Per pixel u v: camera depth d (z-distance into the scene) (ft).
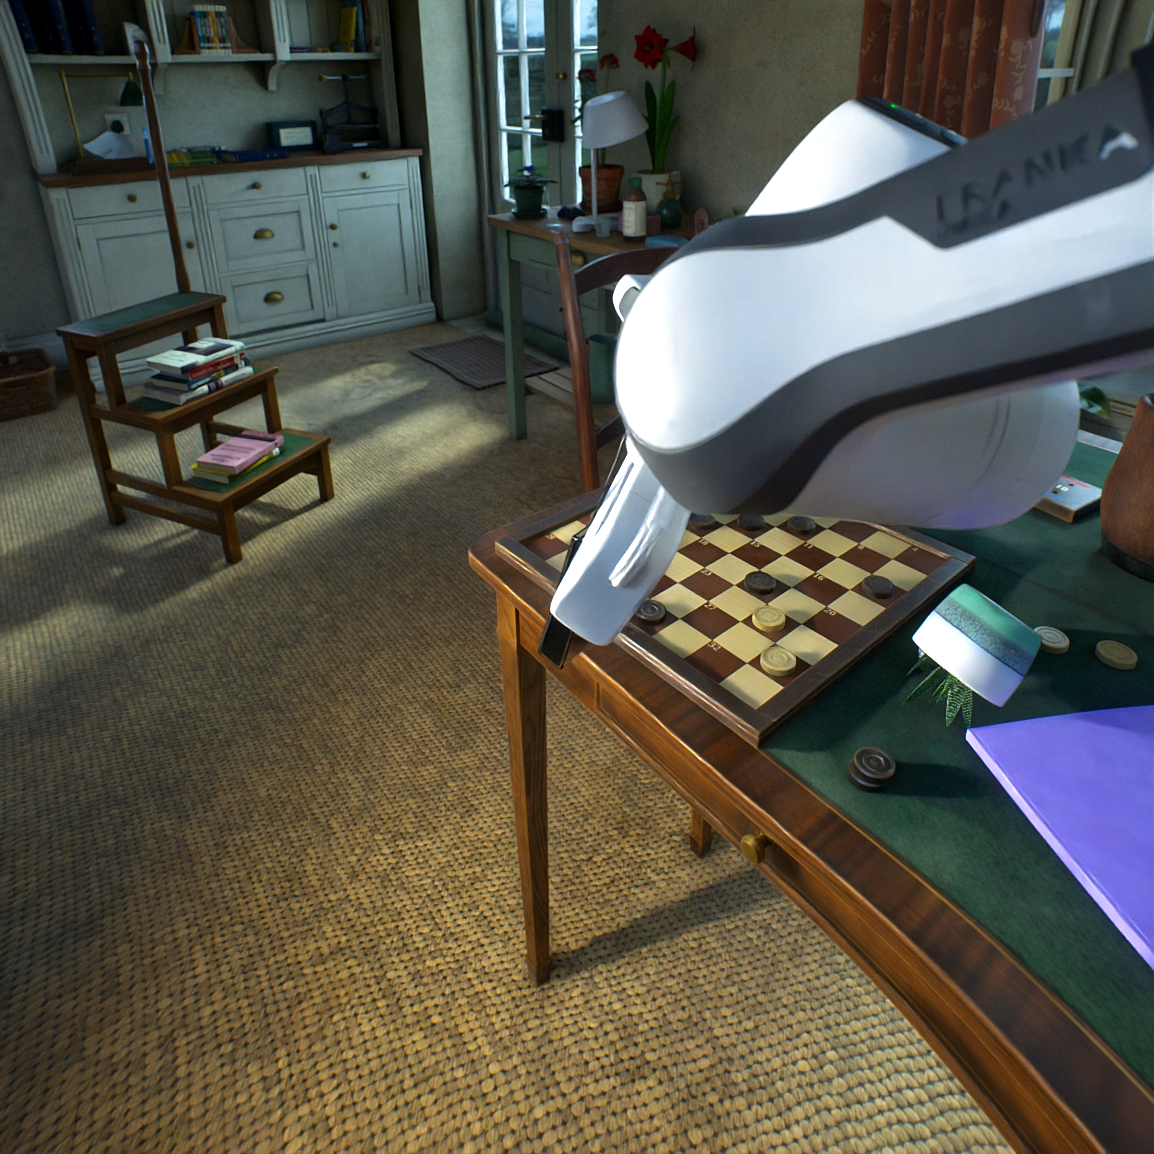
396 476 8.497
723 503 0.828
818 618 2.500
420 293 13.392
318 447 7.768
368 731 5.234
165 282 11.010
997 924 1.651
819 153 1.100
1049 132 0.598
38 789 4.864
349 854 4.398
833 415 0.711
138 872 4.341
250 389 7.685
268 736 5.195
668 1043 3.555
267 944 3.966
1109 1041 1.525
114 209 10.369
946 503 0.926
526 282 13.259
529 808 3.319
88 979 3.941
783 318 0.742
